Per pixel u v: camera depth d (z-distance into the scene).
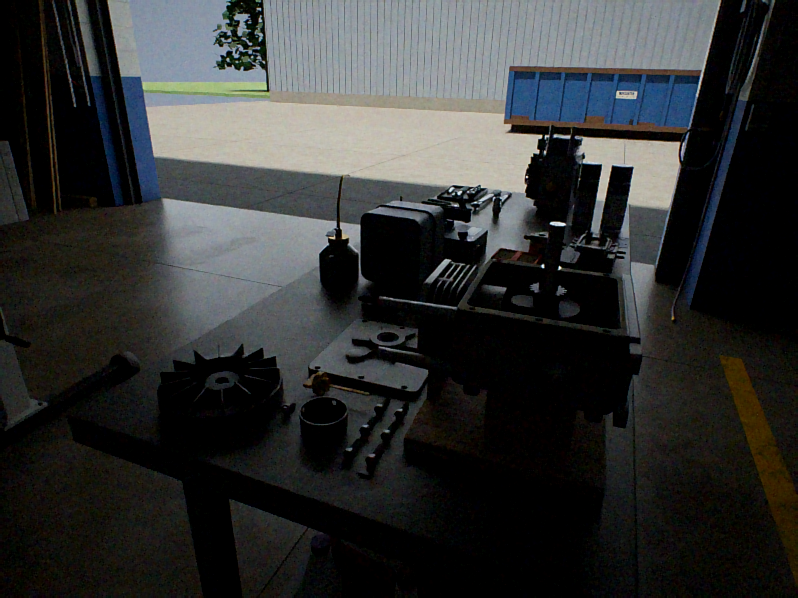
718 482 1.807
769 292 3.000
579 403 0.581
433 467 0.626
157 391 0.712
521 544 0.526
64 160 5.199
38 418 1.856
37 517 1.590
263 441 0.662
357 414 0.719
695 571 1.475
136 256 3.820
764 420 2.148
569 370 0.559
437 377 0.707
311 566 0.969
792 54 2.578
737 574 1.469
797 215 2.813
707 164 3.150
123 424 0.686
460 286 0.649
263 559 1.474
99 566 1.439
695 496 1.743
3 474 1.753
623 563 0.508
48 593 1.362
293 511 0.592
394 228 1.098
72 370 2.364
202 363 0.770
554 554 0.515
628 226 1.696
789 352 2.706
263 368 0.737
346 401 0.747
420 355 0.641
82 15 4.521
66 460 1.823
